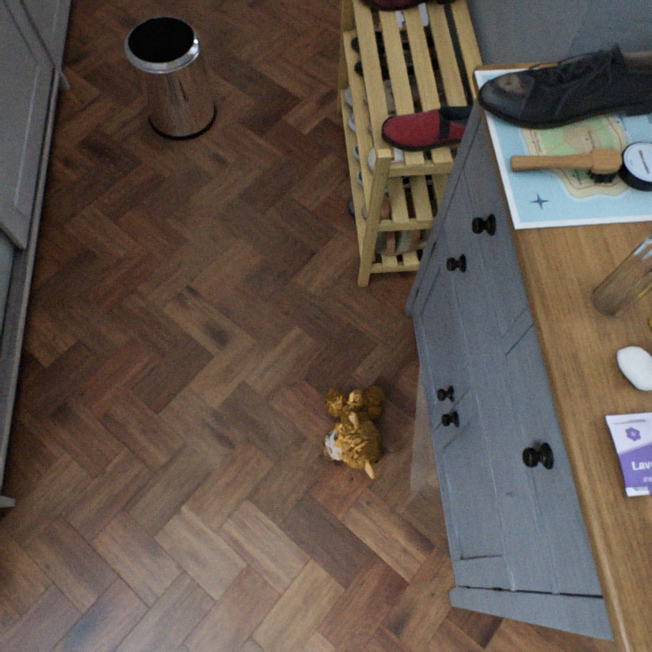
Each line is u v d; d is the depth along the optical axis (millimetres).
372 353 1650
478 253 1000
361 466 1364
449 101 1304
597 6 910
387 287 1739
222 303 1703
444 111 1235
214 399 1583
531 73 844
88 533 1434
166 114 1848
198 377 1608
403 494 1492
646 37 974
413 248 1639
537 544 830
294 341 1659
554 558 774
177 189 1867
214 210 1837
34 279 1720
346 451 1348
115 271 1738
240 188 1875
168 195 1857
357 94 1600
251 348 1647
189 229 1806
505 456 937
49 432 1534
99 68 2076
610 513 634
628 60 841
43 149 1794
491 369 976
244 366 1624
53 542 1423
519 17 1169
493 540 1030
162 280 1730
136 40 1776
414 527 1460
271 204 1852
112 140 1943
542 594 823
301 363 1632
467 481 1199
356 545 1438
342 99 1884
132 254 1764
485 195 946
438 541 1447
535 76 838
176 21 1777
